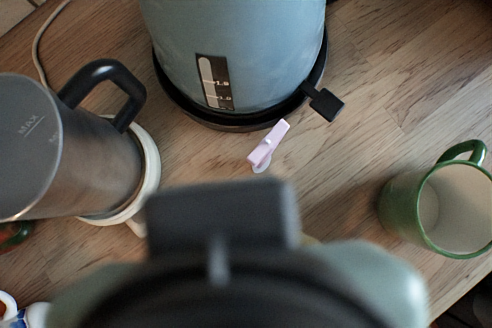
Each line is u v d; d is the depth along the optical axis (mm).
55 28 367
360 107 332
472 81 328
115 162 248
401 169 322
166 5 187
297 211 324
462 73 329
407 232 251
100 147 223
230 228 57
